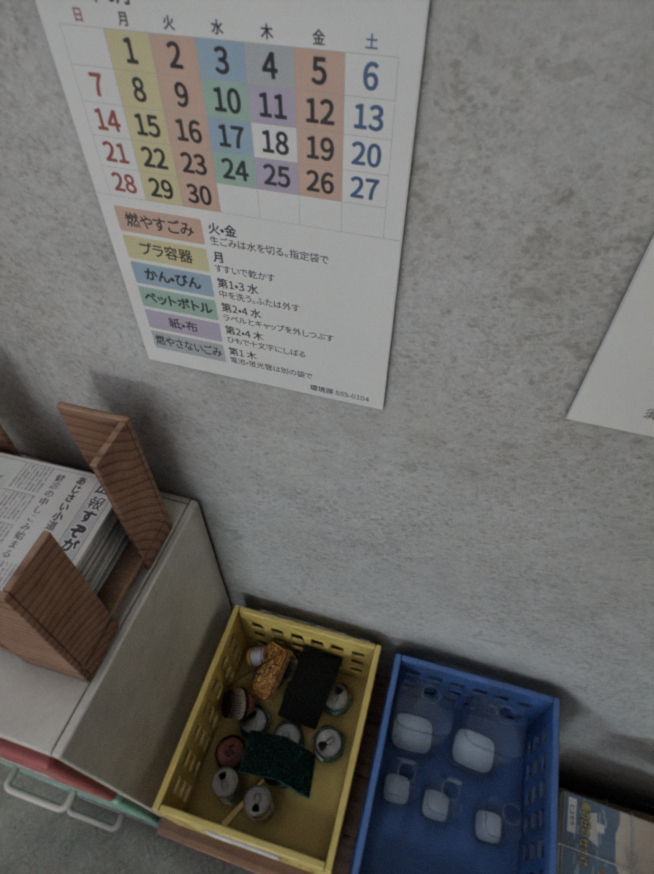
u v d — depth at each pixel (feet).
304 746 3.900
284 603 3.820
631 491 2.055
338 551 3.049
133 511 2.487
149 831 4.791
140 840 4.750
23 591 1.870
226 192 1.616
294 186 1.541
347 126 1.385
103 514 2.452
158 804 3.062
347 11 1.210
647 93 1.174
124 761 2.873
